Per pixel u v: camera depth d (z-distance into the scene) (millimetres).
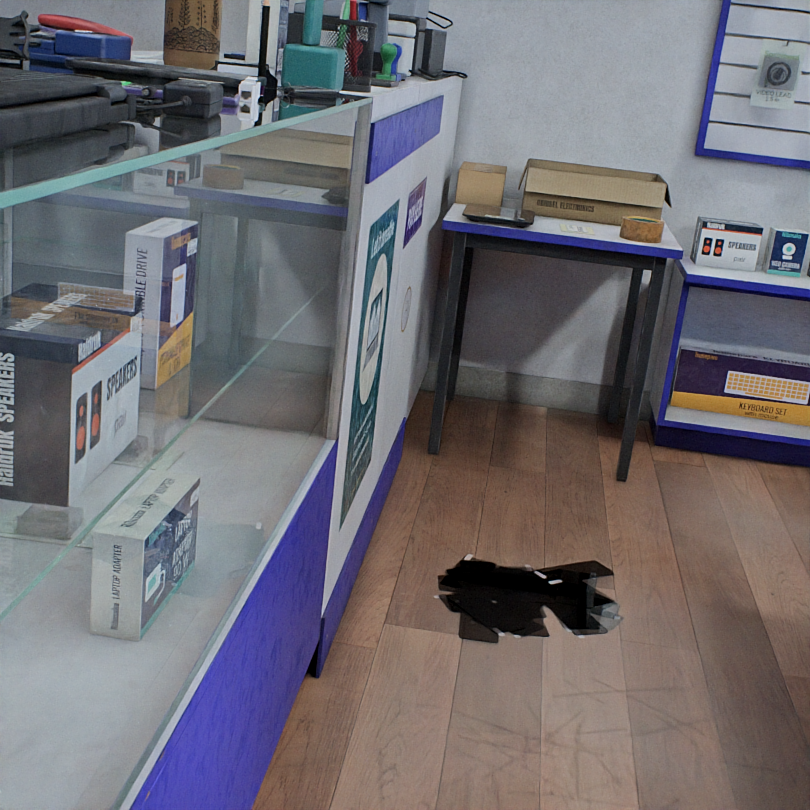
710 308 3343
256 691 1376
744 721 1921
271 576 1366
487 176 3047
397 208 2104
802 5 3072
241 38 3278
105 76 1322
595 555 2494
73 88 796
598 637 2143
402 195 2161
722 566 2512
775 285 3014
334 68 1492
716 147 3200
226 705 1211
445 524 2564
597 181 2968
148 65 1424
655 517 2740
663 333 3332
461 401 3449
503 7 3176
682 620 2247
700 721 1907
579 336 3418
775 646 2188
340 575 2021
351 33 1663
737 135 3185
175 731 1007
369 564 2330
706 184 3252
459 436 3142
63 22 1676
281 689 1565
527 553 2465
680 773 1761
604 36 3169
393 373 2476
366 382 2015
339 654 1984
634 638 2156
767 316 3332
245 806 1415
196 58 1546
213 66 1568
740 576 2473
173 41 1542
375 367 2119
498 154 3292
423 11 2869
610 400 3399
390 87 1927
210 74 1419
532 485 2851
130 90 1159
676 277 3226
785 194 3236
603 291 3371
